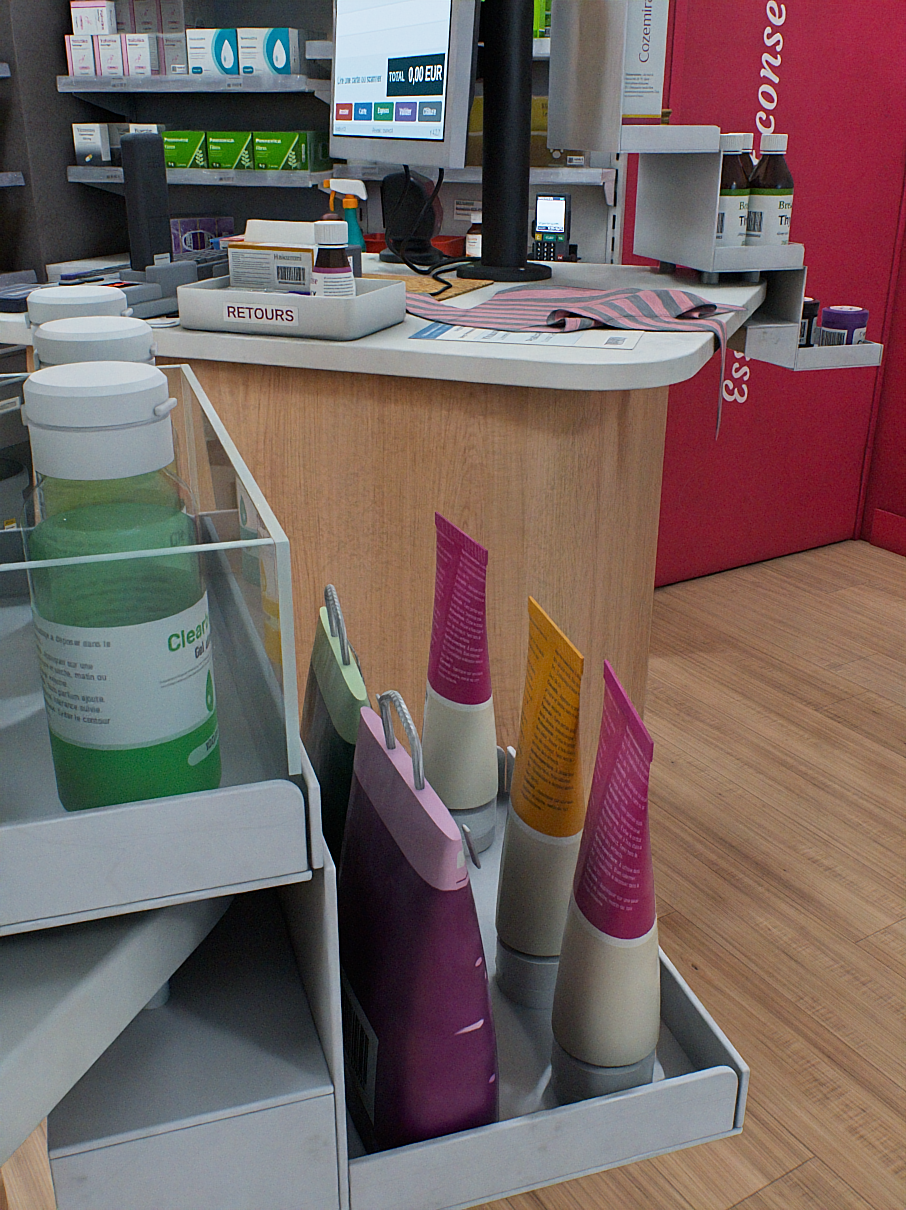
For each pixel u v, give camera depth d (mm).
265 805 280
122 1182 309
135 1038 334
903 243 3320
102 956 294
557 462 1132
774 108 2925
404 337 1112
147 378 263
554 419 1112
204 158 2694
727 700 2650
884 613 3117
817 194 3096
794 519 3476
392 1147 349
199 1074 322
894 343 3411
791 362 1506
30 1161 1477
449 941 322
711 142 1365
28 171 2752
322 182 2688
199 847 279
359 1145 371
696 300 1219
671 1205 1422
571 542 1189
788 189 1429
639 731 324
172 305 1226
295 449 1155
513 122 1439
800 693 2683
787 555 3525
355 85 1504
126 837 272
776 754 2427
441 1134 345
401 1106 341
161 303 1211
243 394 1154
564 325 1164
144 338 327
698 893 1992
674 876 2036
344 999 373
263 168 2662
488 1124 353
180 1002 348
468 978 330
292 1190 328
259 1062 326
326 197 2936
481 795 505
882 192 3221
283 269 1167
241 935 377
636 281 1493
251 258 1177
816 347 1510
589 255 2801
